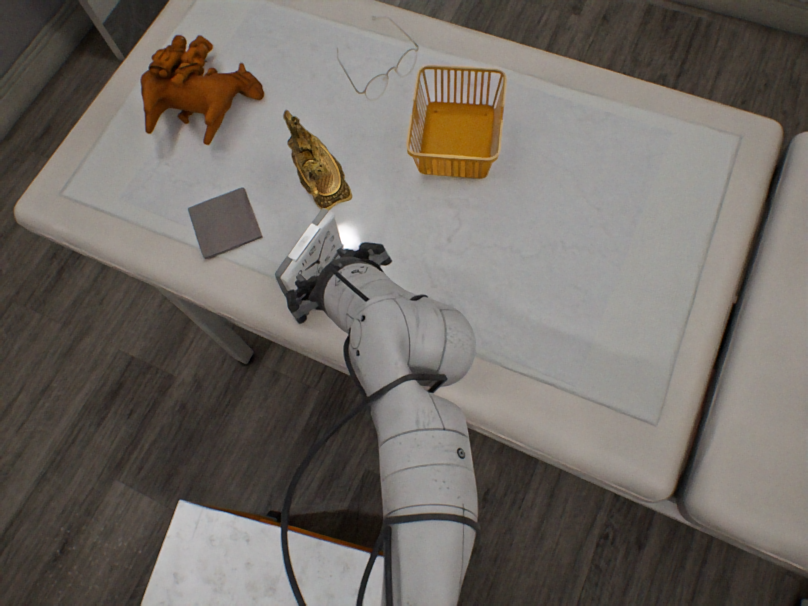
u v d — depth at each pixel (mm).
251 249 981
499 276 935
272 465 1575
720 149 989
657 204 962
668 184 973
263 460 1581
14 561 1533
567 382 870
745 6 1938
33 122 2027
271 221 997
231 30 1151
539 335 898
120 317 1753
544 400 865
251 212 997
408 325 494
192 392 1659
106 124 1092
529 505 1498
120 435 1630
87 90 2060
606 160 995
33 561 1530
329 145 1042
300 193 1012
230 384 1659
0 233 1881
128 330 1737
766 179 974
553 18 2034
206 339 1711
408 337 492
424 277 943
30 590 1506
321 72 1099
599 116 1026
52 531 1553
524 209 973
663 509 1236
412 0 2104
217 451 1597
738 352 878
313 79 1095
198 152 1055
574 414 855
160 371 1686
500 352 893
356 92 1078
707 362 874
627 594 1415
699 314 894
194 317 1328
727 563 1424
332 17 1146
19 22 1932
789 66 1903
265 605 949
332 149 1039
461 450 453
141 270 994
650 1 2032
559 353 886
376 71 1092
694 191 965
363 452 1571
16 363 1724
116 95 1114
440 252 956
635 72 1934
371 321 495
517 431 858
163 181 1039
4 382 1706
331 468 1562
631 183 977
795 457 815
